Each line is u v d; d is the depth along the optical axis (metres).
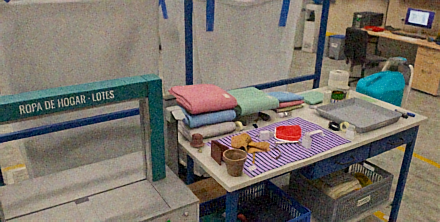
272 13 2.940
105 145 2.509
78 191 1.756
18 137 2.059
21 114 1.404
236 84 3.042
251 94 2.301
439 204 3.016
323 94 2.702
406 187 3.250
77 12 2.102
